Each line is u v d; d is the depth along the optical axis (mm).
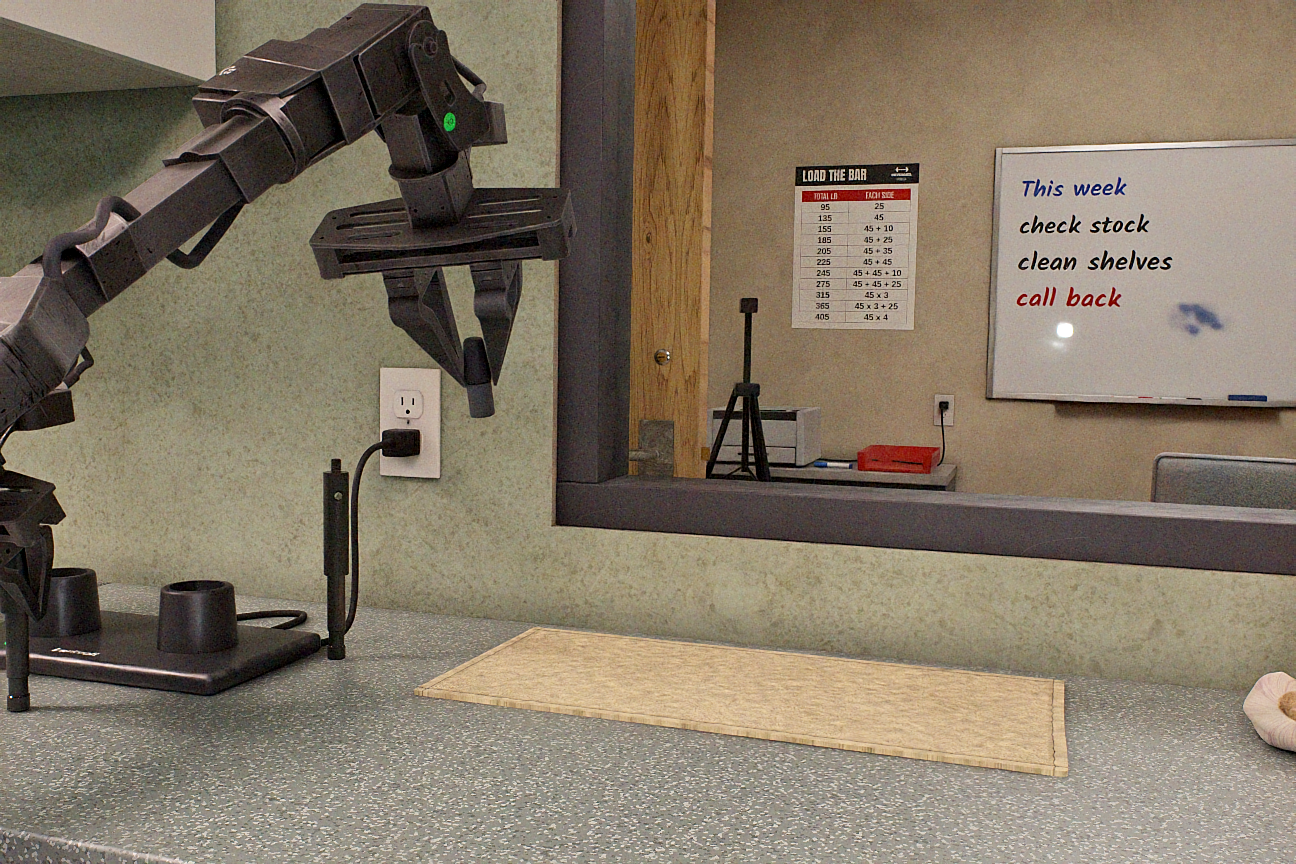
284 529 1348
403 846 701
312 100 593
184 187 536
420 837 714
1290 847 721
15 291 478
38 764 824
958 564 1121
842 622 1159
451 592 1288
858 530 1158
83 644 1069
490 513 1267
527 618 1262
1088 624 1089
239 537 1367
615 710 951
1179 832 741
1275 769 855
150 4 1237
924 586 1132
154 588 1394
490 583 1273
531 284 1236
